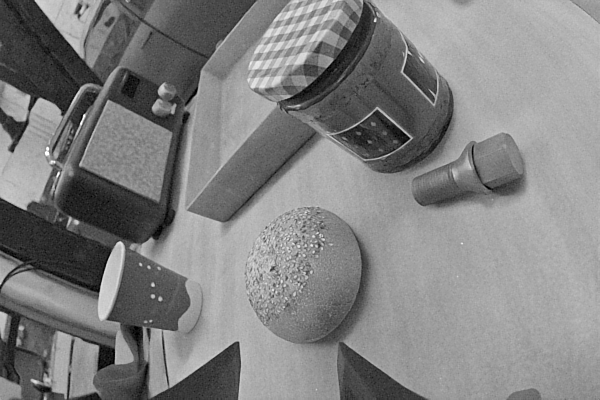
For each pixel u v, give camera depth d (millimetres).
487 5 175
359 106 146
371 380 86
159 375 300
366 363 97
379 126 155
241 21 428
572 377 83
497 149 122
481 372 113
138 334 391
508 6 162
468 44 179
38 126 6496
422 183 155
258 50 171
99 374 302
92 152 373
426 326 141
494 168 125
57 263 721
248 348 226
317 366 177
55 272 769
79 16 4454
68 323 711
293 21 156
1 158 5904
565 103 122
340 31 125
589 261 96
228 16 2398
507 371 105
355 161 219
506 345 110
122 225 405
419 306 148
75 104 435
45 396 3461
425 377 131
